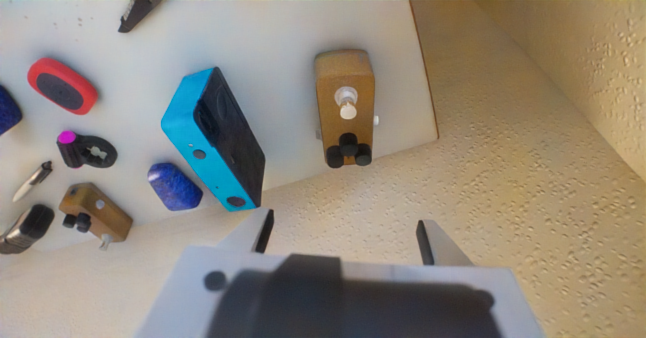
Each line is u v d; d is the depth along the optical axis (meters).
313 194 0.355
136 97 0.240
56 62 0.201
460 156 0.305
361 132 0.233
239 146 0.242
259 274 0.057
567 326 0.182
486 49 0.386
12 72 0.213
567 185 0.239
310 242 0.317
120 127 0.265
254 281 0.053
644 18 0.175
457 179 0.291
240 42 0.209
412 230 0.279
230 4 0.188
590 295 0.186
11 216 0.386
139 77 0.226
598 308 0.180
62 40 0.196
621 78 0.207
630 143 0.217
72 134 0.259
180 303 0.066
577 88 0.267
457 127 0.329
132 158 0.298
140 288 0.374
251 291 0.050
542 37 0.302
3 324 0.457
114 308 0.371
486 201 0.265
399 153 0.340
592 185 0.229
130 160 0.300
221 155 0.209
